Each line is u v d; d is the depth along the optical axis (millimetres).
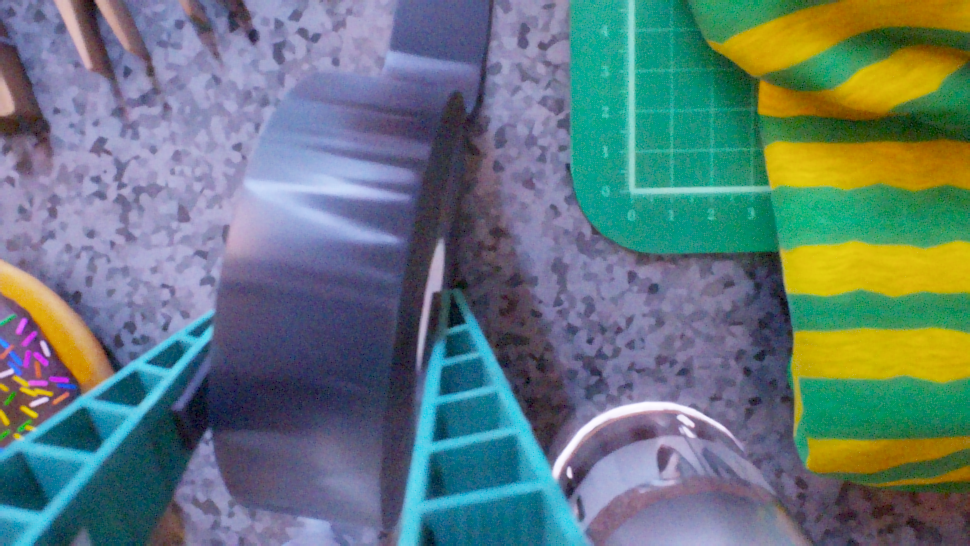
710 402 171
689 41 163
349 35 169
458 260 171
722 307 169
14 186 175
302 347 89
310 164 94
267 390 90
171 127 172
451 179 131
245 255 89
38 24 172
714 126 164
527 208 170
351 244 89
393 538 177
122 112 172
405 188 92
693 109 164
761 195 164
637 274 170
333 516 106
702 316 170
